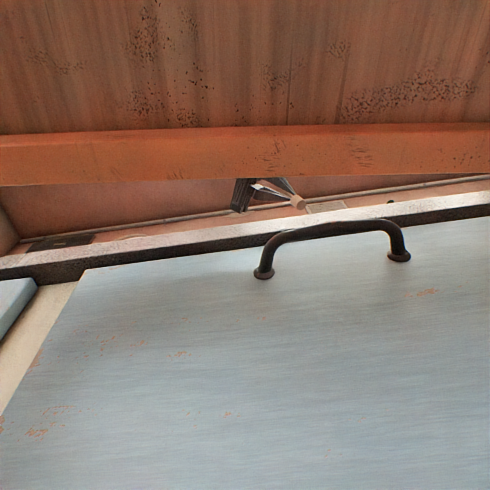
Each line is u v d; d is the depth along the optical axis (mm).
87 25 218
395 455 166
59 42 223
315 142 234
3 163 238
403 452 167
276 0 213
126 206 1798
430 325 232
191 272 330
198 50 228
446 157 241
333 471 165
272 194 614
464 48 229
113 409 213
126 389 225
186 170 244
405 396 191
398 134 232
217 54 230
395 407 187
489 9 216
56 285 383
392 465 163
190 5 213
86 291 329
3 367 286
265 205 1743
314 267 308
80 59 230
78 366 248
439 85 243
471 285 258
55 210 1802
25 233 1881
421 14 218
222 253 351
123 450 189
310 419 189
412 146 236
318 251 328
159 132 246
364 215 355
